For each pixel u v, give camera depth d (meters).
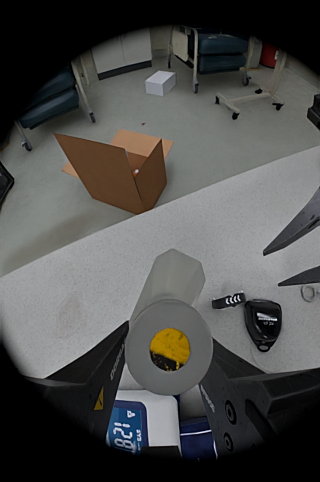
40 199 1.284
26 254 1.091
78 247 0.290
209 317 0.245
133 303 0.253
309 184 0.348
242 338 0.234
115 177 0.939
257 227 0.305
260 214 0.316
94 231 1.162
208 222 0.309
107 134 1.597
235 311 0.249
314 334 0.233
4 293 0.254
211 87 1.988
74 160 0.948
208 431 0.169
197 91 1.873
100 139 1.568
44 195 1.300
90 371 0.062
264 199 0.330
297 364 0.218
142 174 0.950
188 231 0.302
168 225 0.307
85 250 0.288
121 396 0.190
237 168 1.398
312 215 0.094
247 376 0.063
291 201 0.329
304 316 0.244
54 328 0.236
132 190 0.981
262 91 1.982
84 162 0.929
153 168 1.046
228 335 0.236
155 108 1.776
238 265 0.277
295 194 0.336
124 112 1.756
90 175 1.018
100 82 2.126
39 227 1.179
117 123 1.671
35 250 1.103
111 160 0.833
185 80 2.072
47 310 0.247
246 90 1.975
